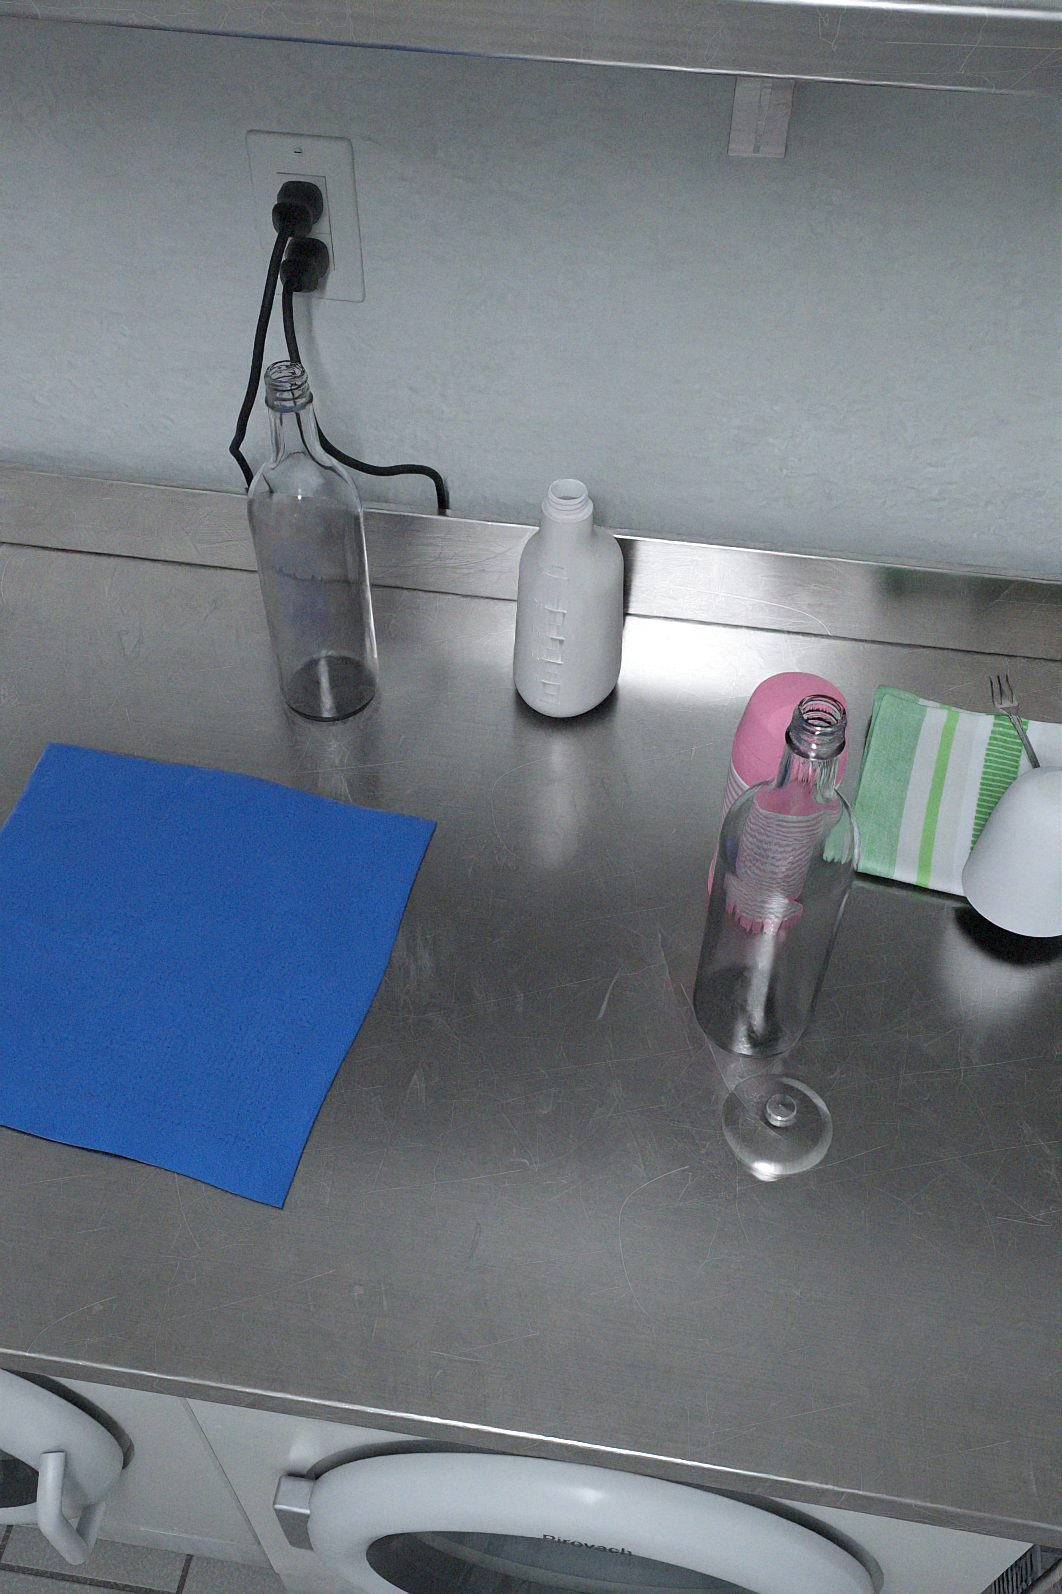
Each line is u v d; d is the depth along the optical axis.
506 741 1.096
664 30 0.598
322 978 0.958
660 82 0.907
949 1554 1.046
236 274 1.056
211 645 1.160
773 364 1.043
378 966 0.963
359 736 1.099
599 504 1.162
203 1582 1.558
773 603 1.153
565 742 1.096
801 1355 0.807
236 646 1.159
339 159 0.972
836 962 0.971
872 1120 0.898
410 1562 1.227
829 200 0.947
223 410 1.150
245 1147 0.881
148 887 1.005
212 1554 1.537
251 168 0.988
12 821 1.040
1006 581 1.101
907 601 1.130
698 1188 0.868
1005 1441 0.779
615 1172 0.875
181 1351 0.806
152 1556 1.573
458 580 1.186
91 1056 0.920
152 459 1.200
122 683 1.132
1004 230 0.944
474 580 1.183
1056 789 0.924
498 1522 1.004
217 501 1.162
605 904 1.001
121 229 1.044
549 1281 0.832
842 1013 0.946
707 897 1.005
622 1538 0.988
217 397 1.142
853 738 1.100
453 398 1.108
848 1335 0.814
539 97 0.926
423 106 0.942
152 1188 0.867
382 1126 0.893
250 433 1.163
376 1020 0.941
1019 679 1.141
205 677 1.137
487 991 0.955
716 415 1.083
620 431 1.107
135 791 1.059
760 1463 0.771
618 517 1.169
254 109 0.961
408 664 1.148
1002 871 0.946
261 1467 1.164
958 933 0.987
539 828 1.043
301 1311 0.820
